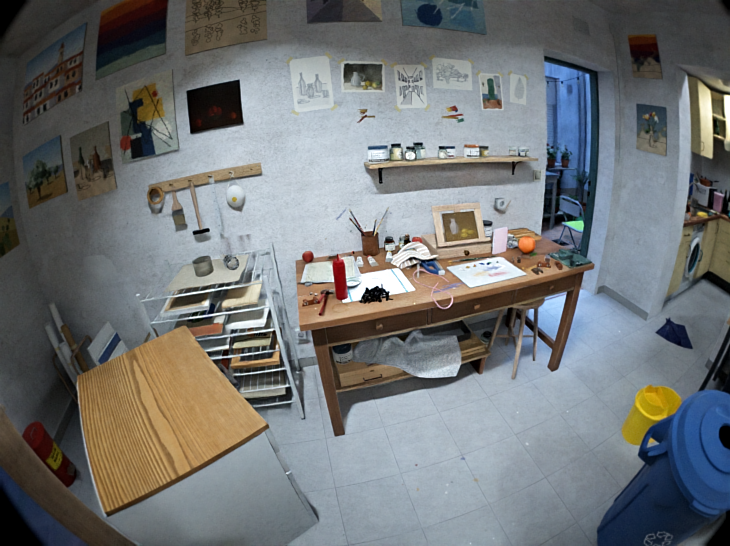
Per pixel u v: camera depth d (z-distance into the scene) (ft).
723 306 6.613
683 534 1.072
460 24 5.060
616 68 6.132
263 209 5.695
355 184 5.934
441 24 5.002
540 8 5.178
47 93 3.322
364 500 4.097
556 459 4.242
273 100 5.007
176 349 3.729
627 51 5.674
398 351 5.912
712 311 6.610
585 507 3.194
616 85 6.333
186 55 4.223
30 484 0.208
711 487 1.001
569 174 15.852
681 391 4.519
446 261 5.699
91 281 5.185
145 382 3.091
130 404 2.722
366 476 4.524
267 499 2.866
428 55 5.268
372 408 5.951
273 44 4.601
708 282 8.261
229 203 5.379
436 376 5.968
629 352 6.227
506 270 5.157
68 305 5.163
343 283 4.562
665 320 6.971
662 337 6.348
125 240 5.157
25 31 1.779
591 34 5.620
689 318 6.710
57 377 4.724
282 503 3.063
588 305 8.425
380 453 4.951
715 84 5.443
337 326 4.461
